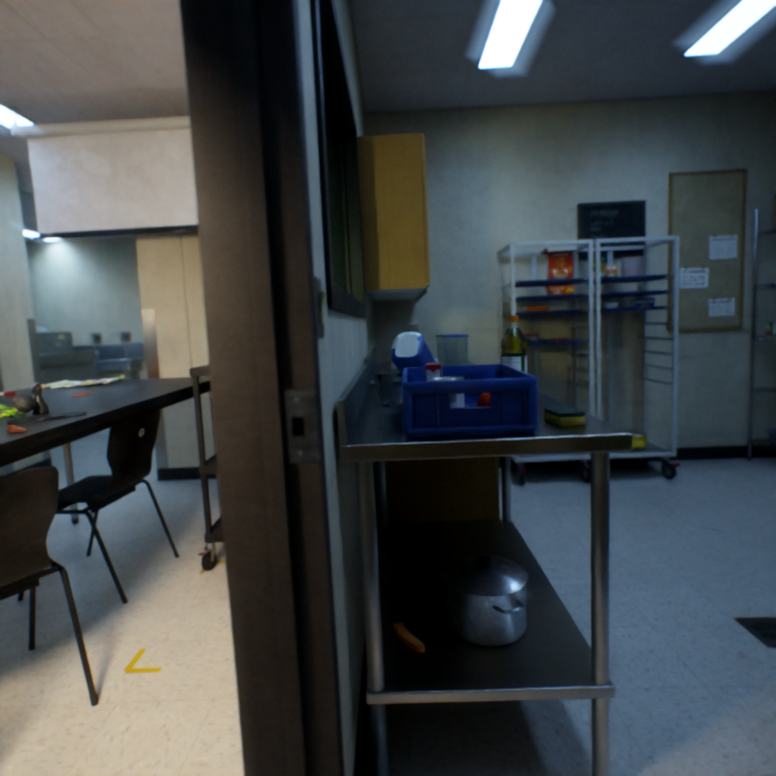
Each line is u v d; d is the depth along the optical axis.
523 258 3.761
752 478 3.407
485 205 3.725
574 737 1.374
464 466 2.256
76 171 3.367
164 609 2.109
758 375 3.820
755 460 3.810
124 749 1.405
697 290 3.746
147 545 2.765
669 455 3.436
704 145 3.648
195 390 2.362
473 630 1.345
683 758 1.299
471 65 3.040
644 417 3.817
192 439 3.963
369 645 1.187
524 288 3.785
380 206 2.605
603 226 3.713
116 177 3.366
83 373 5.953
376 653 1.187
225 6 0.756
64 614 2.107
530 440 1.092
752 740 1.347
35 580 1.572
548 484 3.478
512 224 3.736
